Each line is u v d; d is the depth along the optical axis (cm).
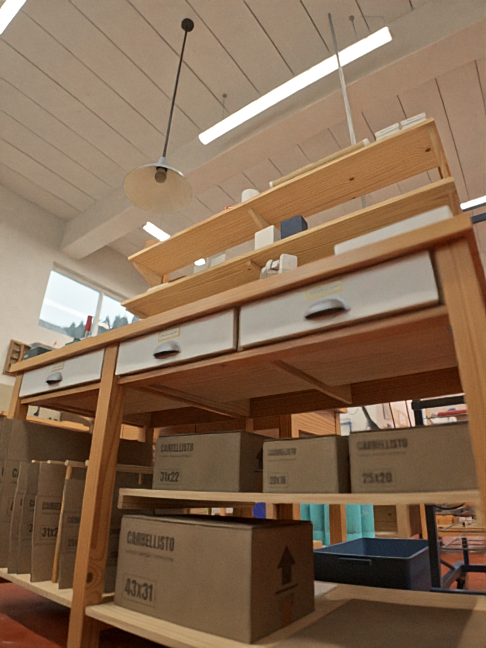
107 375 117.3
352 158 152.7
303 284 85.6
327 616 87.6
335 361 101.5
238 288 93.1
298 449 90.3
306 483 86.1
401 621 81.9
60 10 234.9
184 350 100.7
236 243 208.9
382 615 86.8
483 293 86.8
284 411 158.4
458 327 62.9
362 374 112.0
